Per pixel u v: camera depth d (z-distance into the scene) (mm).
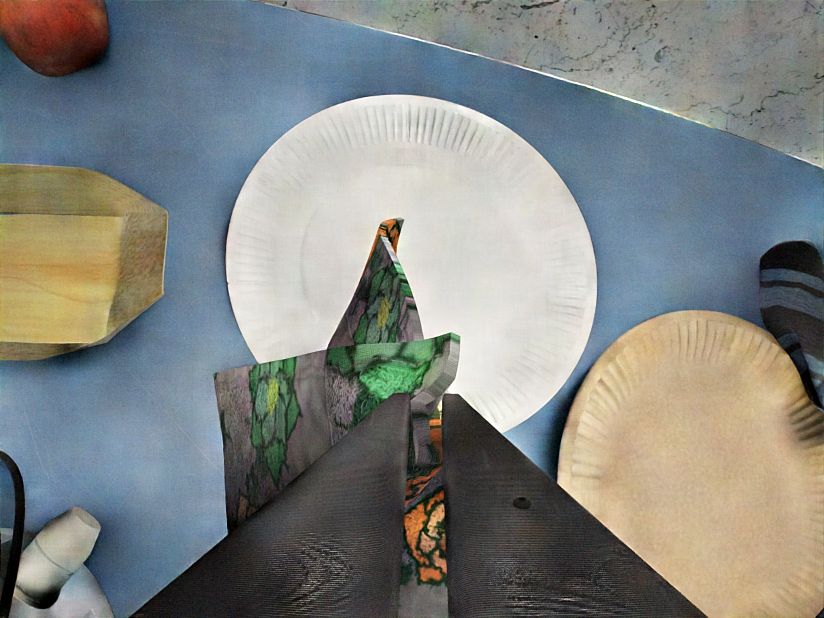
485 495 88
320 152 343
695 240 387
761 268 372
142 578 267
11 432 275
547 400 314
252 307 303
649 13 336
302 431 173
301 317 320
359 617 63
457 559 74
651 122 412
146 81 348
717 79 375
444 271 343
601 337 351
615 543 76
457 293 340
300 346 309
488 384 324
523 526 80
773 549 329
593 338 350
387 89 377
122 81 345
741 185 411
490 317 340
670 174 400
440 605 274
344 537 78
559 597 65
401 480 96
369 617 63
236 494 232
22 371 285
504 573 70
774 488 339
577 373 341
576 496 301
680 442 335
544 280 351
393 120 356
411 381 139
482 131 362
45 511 268
